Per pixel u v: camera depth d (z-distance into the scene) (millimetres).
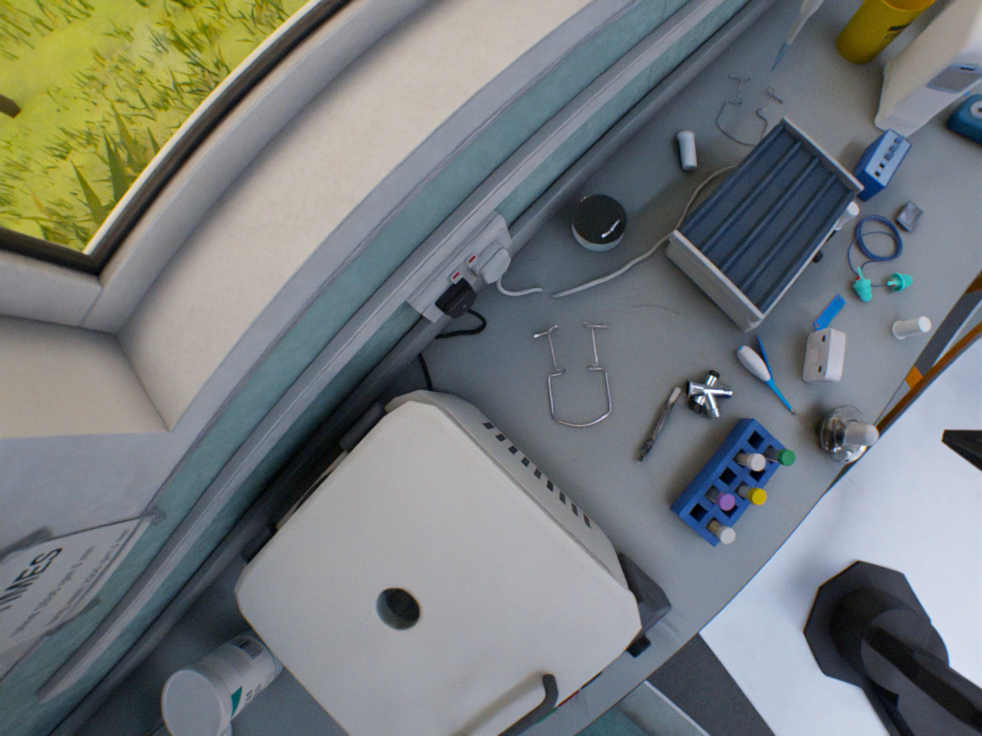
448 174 437
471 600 422
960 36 507
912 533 618
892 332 609
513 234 654
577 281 693
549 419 672
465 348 703
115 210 417
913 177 633
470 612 420
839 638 581
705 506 576
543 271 702
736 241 563
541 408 676
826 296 635
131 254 350
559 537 426
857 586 613
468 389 694
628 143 712
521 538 426
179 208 363
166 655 704
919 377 1180
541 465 665
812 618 618
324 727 647
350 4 351
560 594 412
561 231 707
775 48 700
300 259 369
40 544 307
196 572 655
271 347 413
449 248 519
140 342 386
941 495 619
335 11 349
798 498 602
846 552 633
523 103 435
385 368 653
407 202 417
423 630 423
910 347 601
